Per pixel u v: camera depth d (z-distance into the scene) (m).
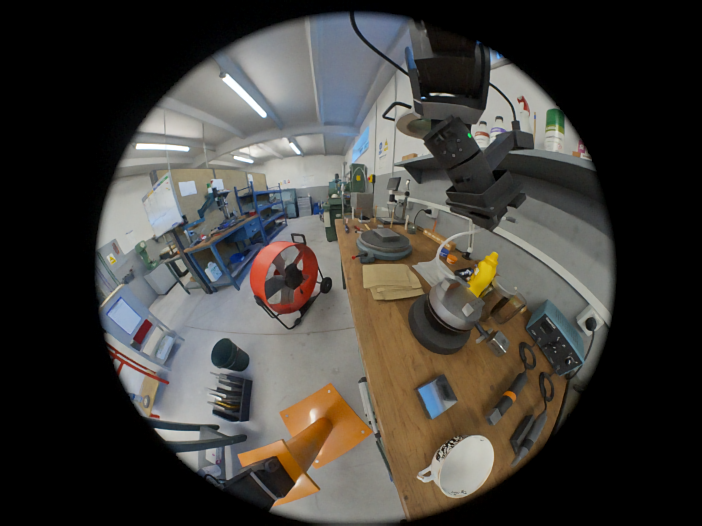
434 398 0.112
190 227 0.811
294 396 0.557
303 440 0.172
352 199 1.242
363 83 0.570
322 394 0.594
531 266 0.211
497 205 0.072
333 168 4.453
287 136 1.661
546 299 0.141
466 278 0.365
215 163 1.696
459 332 0.160
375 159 1.523
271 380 0.615
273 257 0.729
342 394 0.612
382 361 0.191
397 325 0.254
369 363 0.189
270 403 0.469
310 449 0.141
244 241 2.204
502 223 0.320
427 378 0.154
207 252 1.177
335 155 4.091
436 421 0.087
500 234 0.333
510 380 0.086
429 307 0.210
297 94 0.661
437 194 0.685
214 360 0.452
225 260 1.603
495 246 0.378
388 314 0.280
